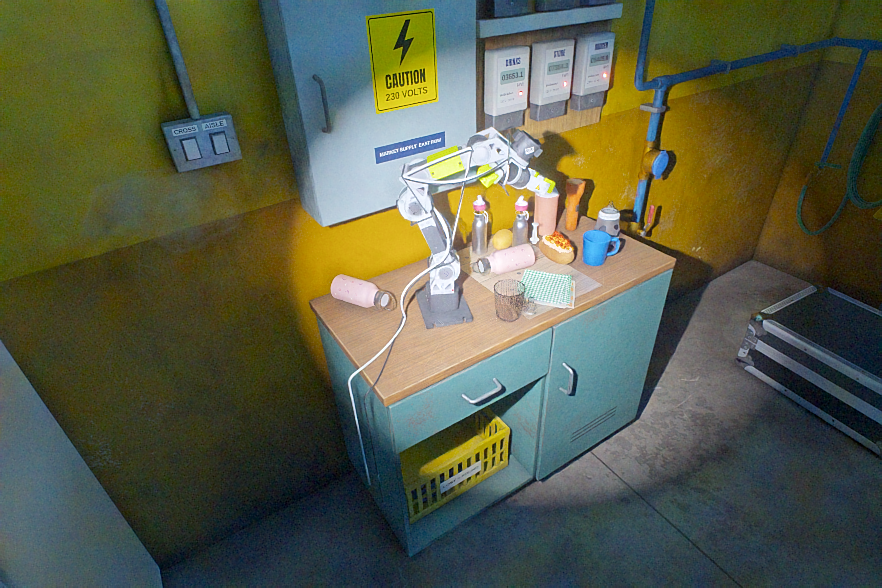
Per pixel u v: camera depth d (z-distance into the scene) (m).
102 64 0.964
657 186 2.148
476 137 1.151
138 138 1.053
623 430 2.018
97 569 1.097
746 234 2.834
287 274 1.389
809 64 2.365
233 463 1.593
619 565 1.582
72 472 1.183
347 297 1.402
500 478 1.742
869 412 1.830
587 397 1.650
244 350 1.426
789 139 2.597
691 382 2.216
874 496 1.727
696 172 2.263
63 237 1.061
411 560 1.628
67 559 0.969
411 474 1.764
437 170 1.153
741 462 1.868
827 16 2.261
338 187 1.194
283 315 1.443
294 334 1.493
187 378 1.370
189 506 1.577
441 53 1.178
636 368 1.750
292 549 1.676
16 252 1.028
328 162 1.152
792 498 1.738
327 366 1.610
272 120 1.182
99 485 1.342
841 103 2.392
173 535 1.595
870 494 1.734
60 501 1.047
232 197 1.214
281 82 1.108
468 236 1.690
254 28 1.075
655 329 1.691
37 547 0.871
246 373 1.465
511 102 1.443
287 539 1.706
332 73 1.065
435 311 1.365
